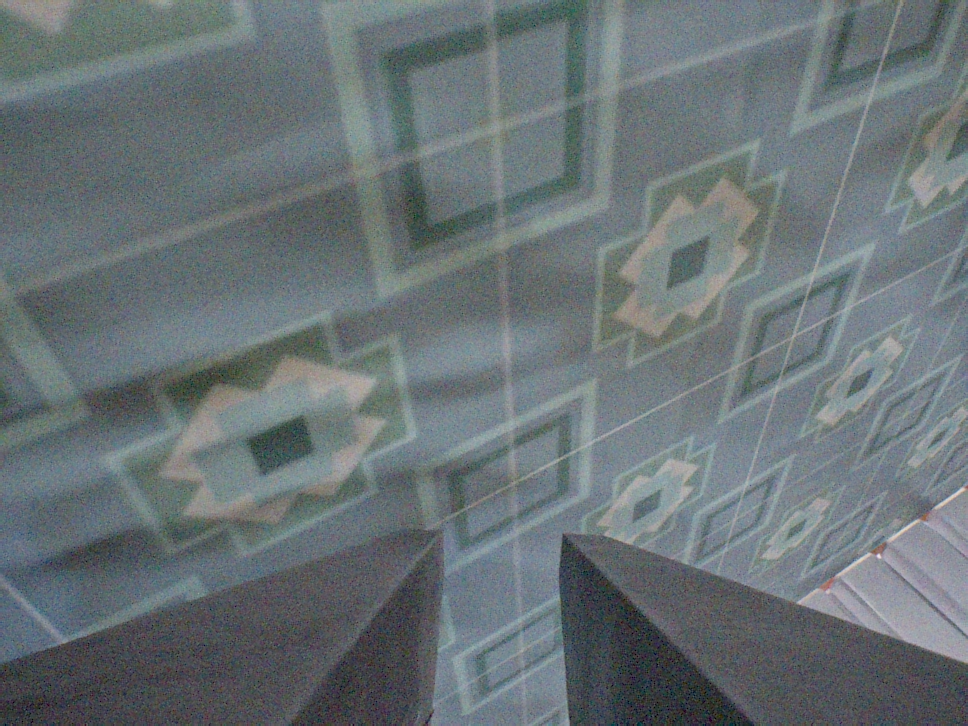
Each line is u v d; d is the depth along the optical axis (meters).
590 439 0.137
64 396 0.077
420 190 0.084
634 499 0.163
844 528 0.269
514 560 0.151
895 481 0.267
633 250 0.111
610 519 0.163
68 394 0.077
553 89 0.086
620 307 0.118
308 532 0.111
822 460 0.212
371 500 0.114
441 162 0.084
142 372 0.080
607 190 0.100
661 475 0.163
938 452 0.274
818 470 0.215
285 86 0.070
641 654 0.054
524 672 0.190
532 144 0.089
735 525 0.207
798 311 0.150
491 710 0.194
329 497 0.109
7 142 0.061
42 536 0.086
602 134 0.094
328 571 0.071
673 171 0.105
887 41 0.112
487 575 0.148
